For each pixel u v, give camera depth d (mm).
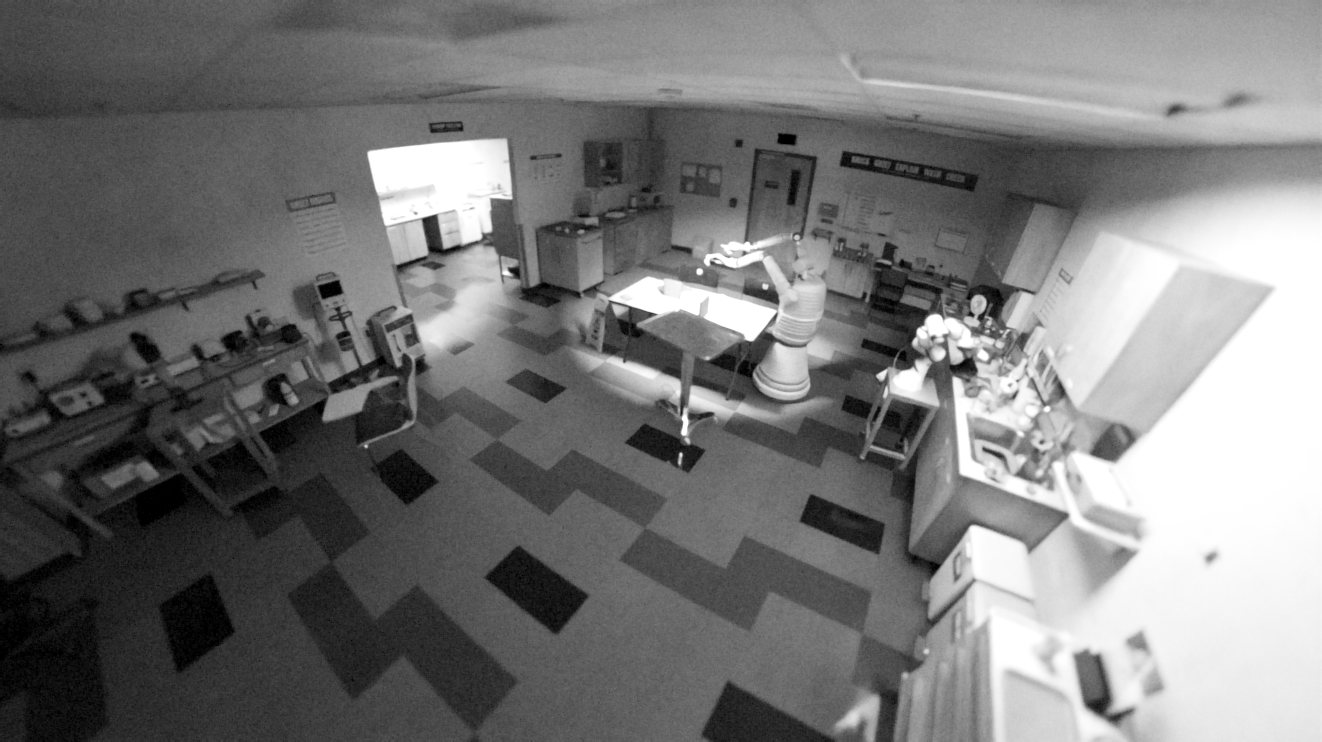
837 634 2010
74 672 1427
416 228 6810
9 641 1357
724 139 6361
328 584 2052
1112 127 1424
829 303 6047
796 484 2997
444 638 1896
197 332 2555
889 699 1703
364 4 714
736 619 2104
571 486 2912
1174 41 527
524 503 2745
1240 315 1036
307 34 867
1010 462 2084
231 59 1010
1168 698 881
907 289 5782
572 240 5191
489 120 4226
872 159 5326
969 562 1816
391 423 2702
